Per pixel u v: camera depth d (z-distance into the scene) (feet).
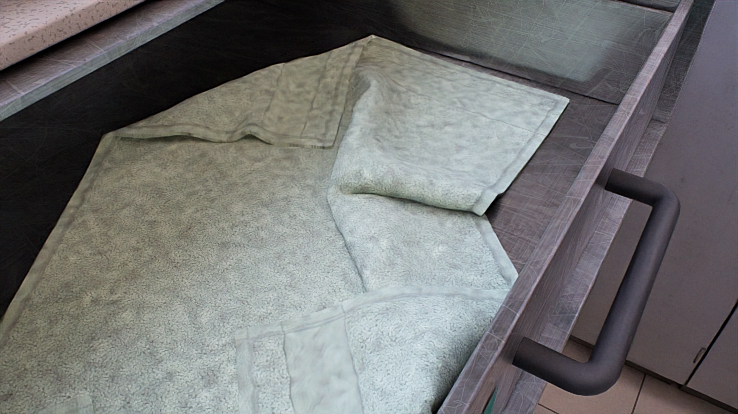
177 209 1.563
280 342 1.246
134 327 1.292
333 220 1.528
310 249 1.455
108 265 1.422
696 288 3.329
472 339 1.187
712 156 2.843
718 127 2.748
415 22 2.146
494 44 2.028
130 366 1.222
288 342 1.246
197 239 1.483
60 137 1.819
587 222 1.267
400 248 1.407
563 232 0.993
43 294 1.360
